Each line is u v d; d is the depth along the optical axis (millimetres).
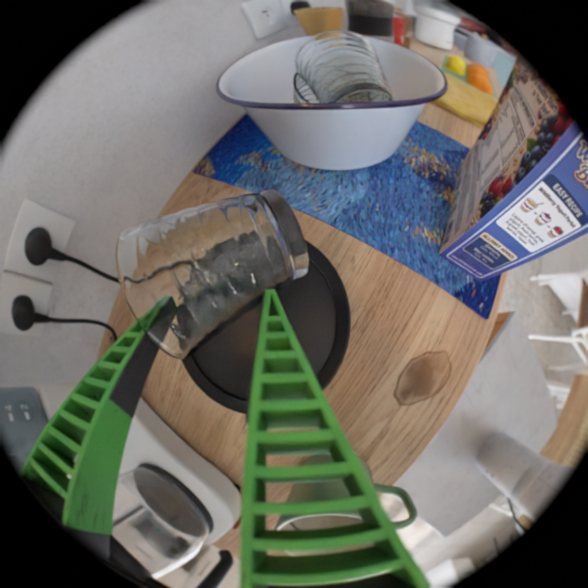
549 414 196
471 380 279
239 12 105
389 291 196
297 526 115
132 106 133
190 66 147
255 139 255
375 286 200
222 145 267
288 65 182
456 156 198
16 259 86
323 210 218
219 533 139
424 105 114
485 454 219
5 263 71
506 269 126
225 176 252
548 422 191
